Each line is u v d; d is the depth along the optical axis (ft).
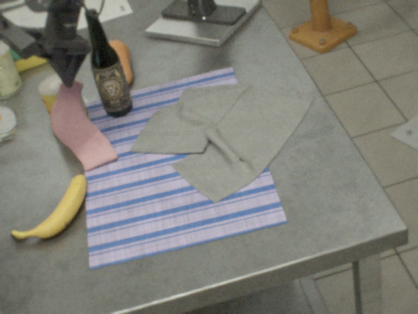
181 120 4.925
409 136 9.012
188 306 3.852
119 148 4.845
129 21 6.181
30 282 4.052
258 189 4.310
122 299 3.846
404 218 8.045
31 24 6.486
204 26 5.769
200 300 3.845
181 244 4.078
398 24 11.114
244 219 4.142
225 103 4.968
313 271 3.905
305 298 6.437
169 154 4.705
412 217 8.033
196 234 4.117
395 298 7.235
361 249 3.892
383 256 7.686
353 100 9.841
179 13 5.936
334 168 4.338
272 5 12.207
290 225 4.048
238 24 5.758
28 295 3.978
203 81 5.274
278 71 5.215
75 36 4.366
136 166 4.670
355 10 11.640
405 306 7.136
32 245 4.281
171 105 5.025
